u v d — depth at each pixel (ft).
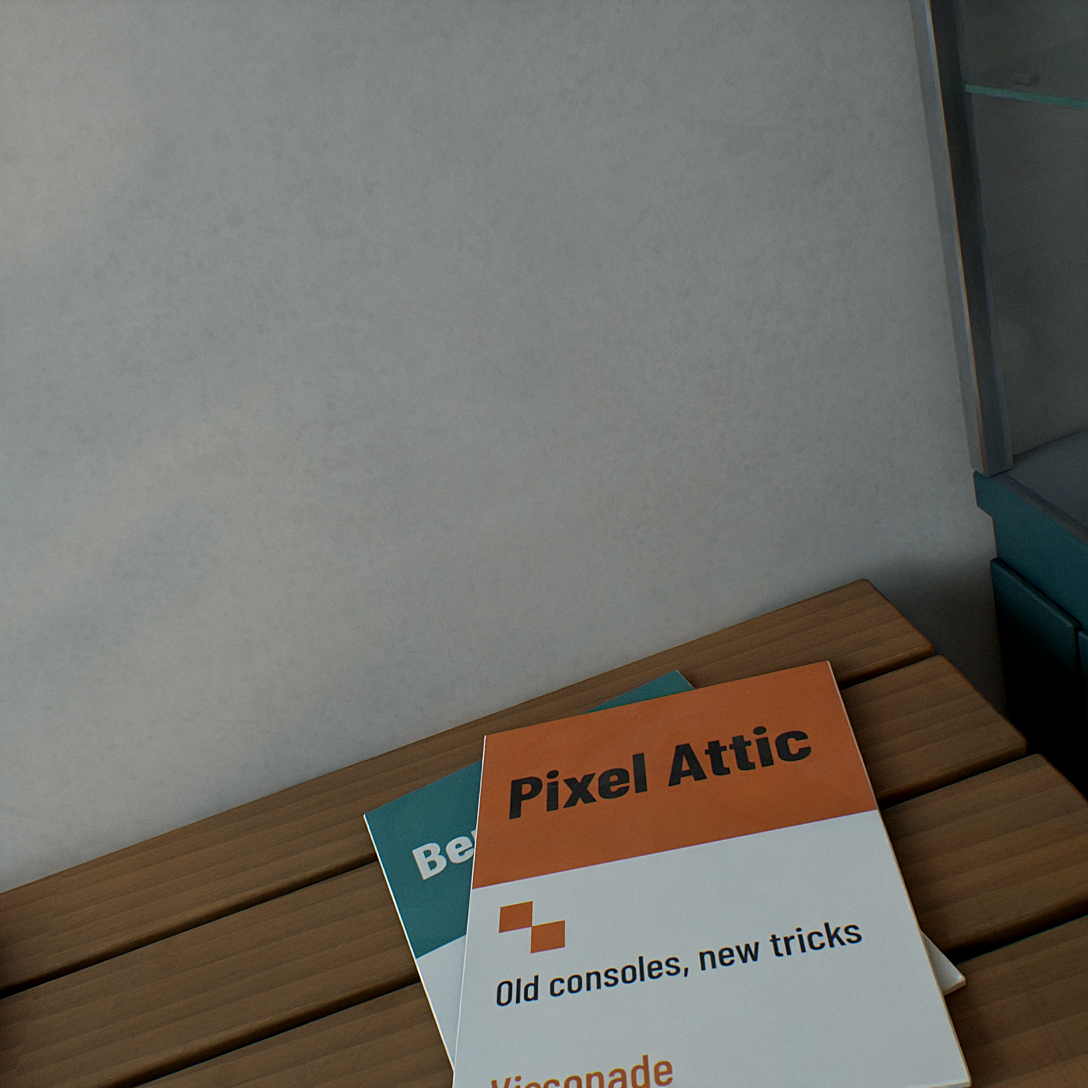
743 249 2.285
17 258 2.060
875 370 2.445
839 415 2.474
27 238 2.049
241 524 2.341
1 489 2.226
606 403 2.370
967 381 2.392
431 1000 1.866
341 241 2.145
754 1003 1.666
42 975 2.234
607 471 2.434
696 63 2.124
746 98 2.165
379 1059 1.818
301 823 2.381
